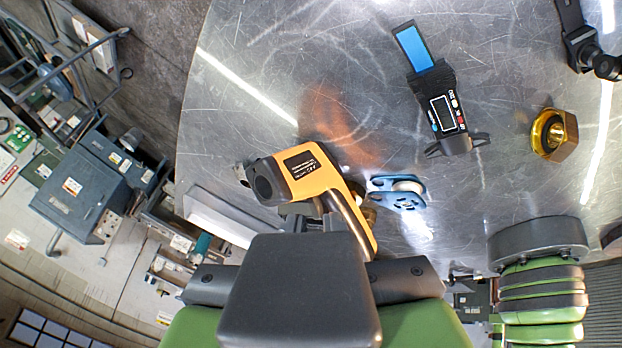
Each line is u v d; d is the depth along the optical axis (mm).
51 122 1610
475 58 98
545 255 192
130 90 1416
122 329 1802
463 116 122
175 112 1567
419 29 97
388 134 173
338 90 149
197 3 743
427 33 97
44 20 691
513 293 200
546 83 88
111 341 1604
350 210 210
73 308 1395
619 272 1701
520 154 141
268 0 100
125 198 2310
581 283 139
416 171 202
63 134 1544
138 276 2301
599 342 1438
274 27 116
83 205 1486
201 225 721
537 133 113
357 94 148
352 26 106
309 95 160
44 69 497
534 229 200
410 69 120
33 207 1023
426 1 82
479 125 136
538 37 70
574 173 129
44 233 1382
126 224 2405
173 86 1295
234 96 177
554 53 71
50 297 1204
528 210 198
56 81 572
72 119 1661
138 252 2424
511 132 129
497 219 233
